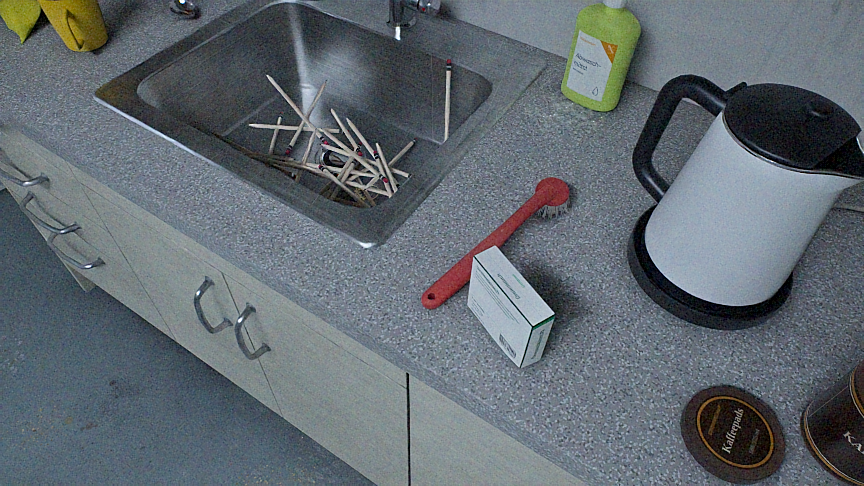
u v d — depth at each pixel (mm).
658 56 888
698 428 561
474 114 873
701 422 565
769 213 539
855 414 502
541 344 583
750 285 604
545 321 546
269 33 1091
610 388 600
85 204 1103
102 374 1571
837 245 727
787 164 506
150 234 994
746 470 536
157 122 847
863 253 720
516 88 912
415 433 893
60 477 1401
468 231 730
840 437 522
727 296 618
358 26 1026
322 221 732
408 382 789
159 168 791
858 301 674
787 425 578
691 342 636
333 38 1077
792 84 807
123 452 1441
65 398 1526
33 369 1576
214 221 733
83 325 1665
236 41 1034
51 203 1252
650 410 586
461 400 615
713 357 625
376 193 1004
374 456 1115
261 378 1216
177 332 1386
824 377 612
